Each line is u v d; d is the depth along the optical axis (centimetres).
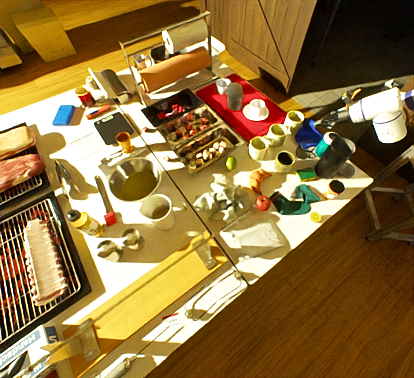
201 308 79.8
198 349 132.6
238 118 126.1
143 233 94.4
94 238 93.6
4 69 281.7
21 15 265.0
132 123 128.2
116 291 83.0
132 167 106.1
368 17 337.4
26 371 58.0
